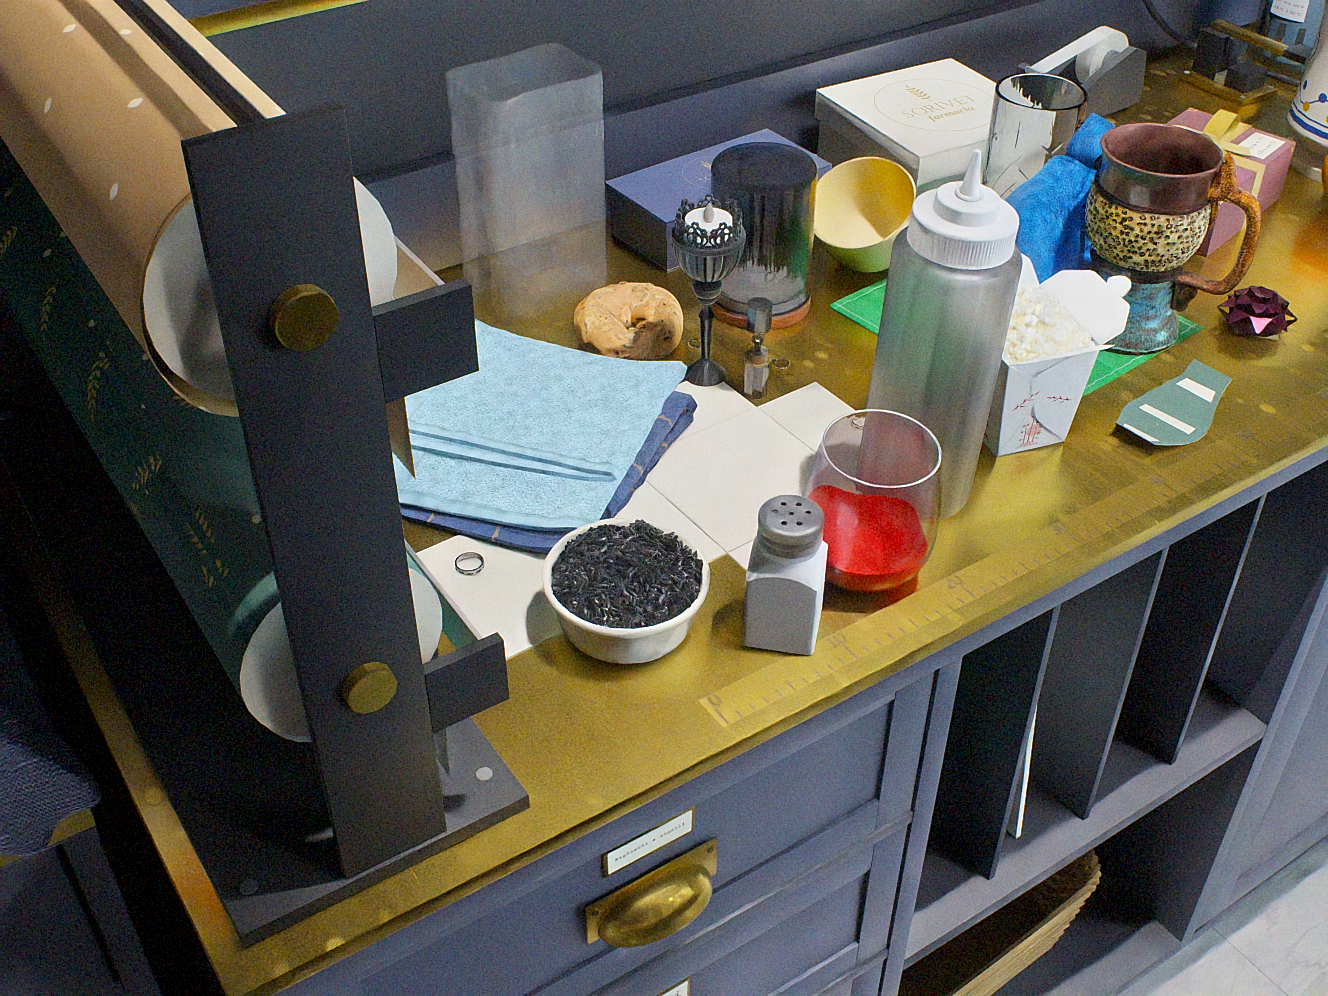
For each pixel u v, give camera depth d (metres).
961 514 1.022
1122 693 1.243
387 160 1.210
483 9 1.184
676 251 1.067
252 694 0.690
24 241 0.942
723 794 0.935
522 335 1.196
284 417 0.586
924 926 1.261
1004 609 0.955
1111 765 1.403
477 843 0.800
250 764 0.826
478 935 0.865
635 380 1.084
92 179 0.591
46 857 0.865
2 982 0.899
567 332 1.200
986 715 1.211
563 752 0.851
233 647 0.683
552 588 0.899
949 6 1.478
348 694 0.681
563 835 0.808
